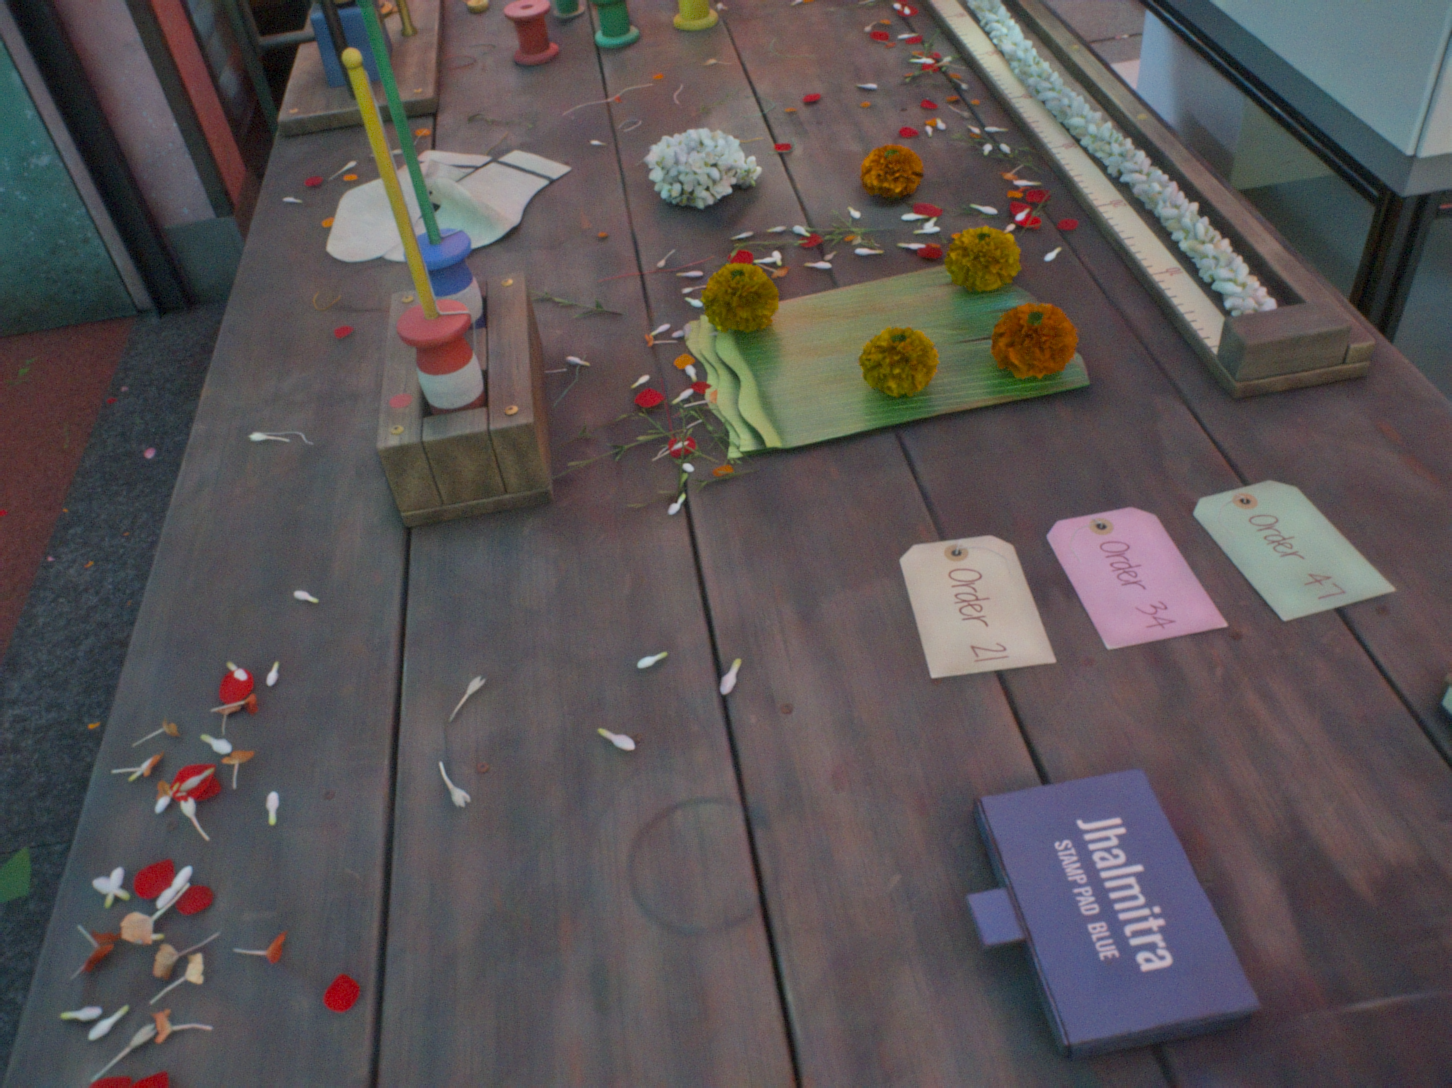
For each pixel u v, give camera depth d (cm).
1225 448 71.1
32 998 52.7
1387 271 93.4
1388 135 87.2
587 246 95.9
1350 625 60.8
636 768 58.5
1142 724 57.3
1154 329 80.1
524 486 72.2
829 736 58.7
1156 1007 45.7
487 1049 49.0
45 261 230.5
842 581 66.2
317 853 56.7
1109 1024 45.4
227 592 70.5
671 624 65.2
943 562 66.2
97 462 204.8
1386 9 85.1
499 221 97.7
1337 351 72.6
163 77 211.5
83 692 165.9
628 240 96.0
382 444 68.9
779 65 118.0
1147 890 49.2
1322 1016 46.6
